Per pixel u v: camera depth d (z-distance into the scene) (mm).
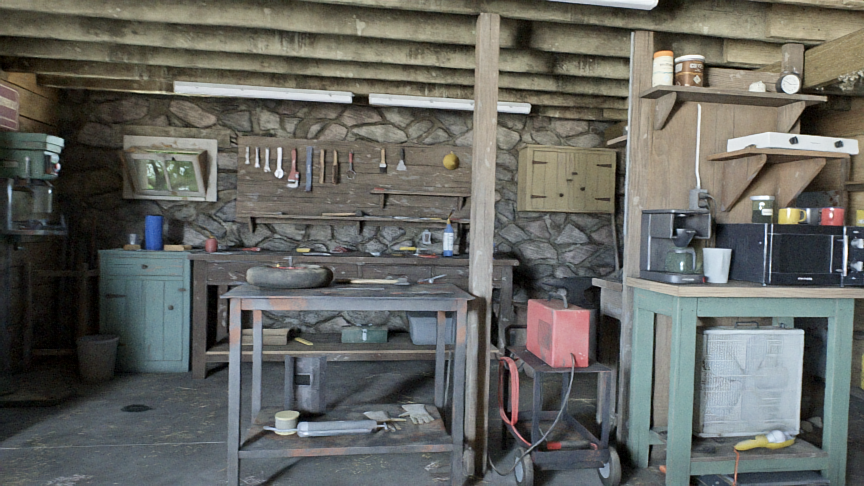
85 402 3302
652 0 2108
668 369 2647
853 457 2788
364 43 3143
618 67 3369
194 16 2628
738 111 2654
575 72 3331
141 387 3617
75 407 3201
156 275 3960
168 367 3992
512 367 2441
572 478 2465
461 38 2821
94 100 4331
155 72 3725
